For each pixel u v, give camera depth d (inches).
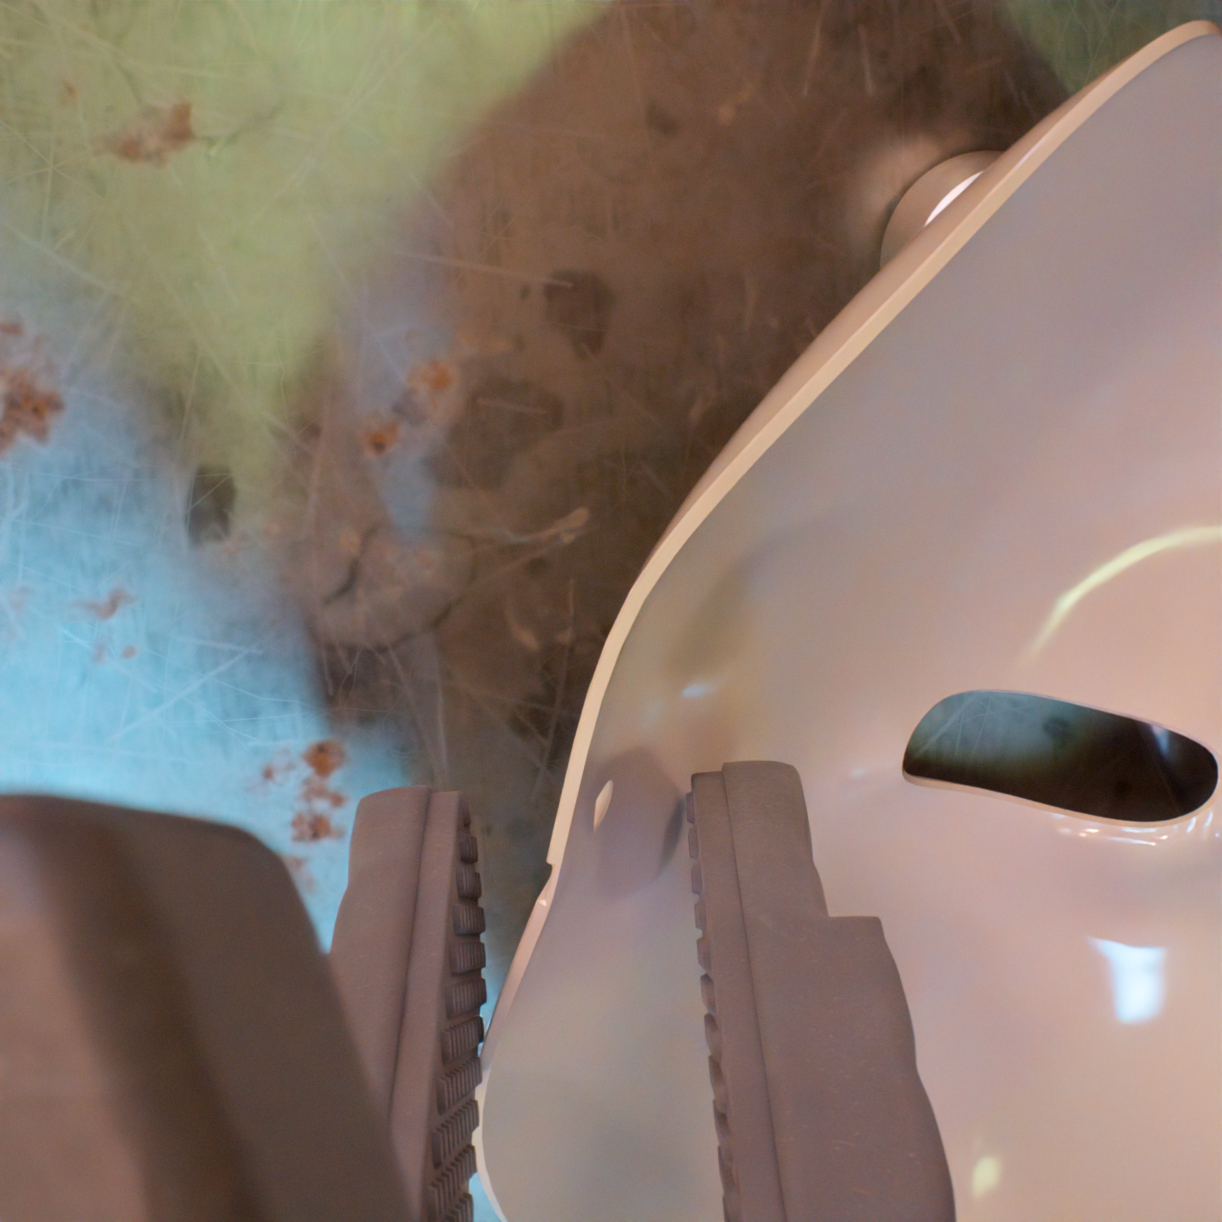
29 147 10.83
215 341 11.30
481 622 12.04
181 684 11.73
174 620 11.63
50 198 10.92
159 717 11.75
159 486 11.43
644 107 11.50
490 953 12.58
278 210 11.20
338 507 11.68
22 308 11.03
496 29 11.21
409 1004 9.22
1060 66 11.97
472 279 11.52
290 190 11.18
